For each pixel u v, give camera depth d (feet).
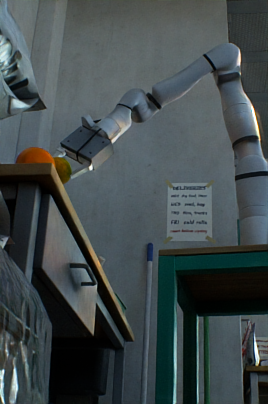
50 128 9.451
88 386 6.958
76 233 3.922
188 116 9.382
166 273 4.143
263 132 15.257
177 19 10.343
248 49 12.348
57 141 9.426
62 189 3.422
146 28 10.321
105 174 9.055
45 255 3.191
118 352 6.808
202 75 5.574
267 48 12.294
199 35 10.124
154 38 10.197
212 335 7.759
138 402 7.467
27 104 2.590
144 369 7.285
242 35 11.964
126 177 8.992
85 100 9.740
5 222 2.562
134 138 9.299
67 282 3.713
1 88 2.345
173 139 9.214
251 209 4.776
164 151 9.132
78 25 10.523
